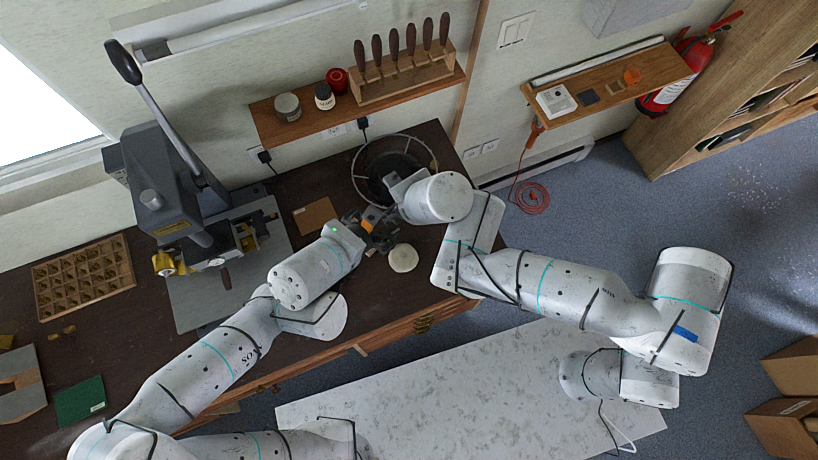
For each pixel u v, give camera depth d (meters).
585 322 0.677
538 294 0.715
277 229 1.328
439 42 1.112
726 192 2.470
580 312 0.674
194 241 1.157
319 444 0.844
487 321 2.196
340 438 0.877
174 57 0.910
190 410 0.709
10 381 1.248
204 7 0.841
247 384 1.257
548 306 0.710
